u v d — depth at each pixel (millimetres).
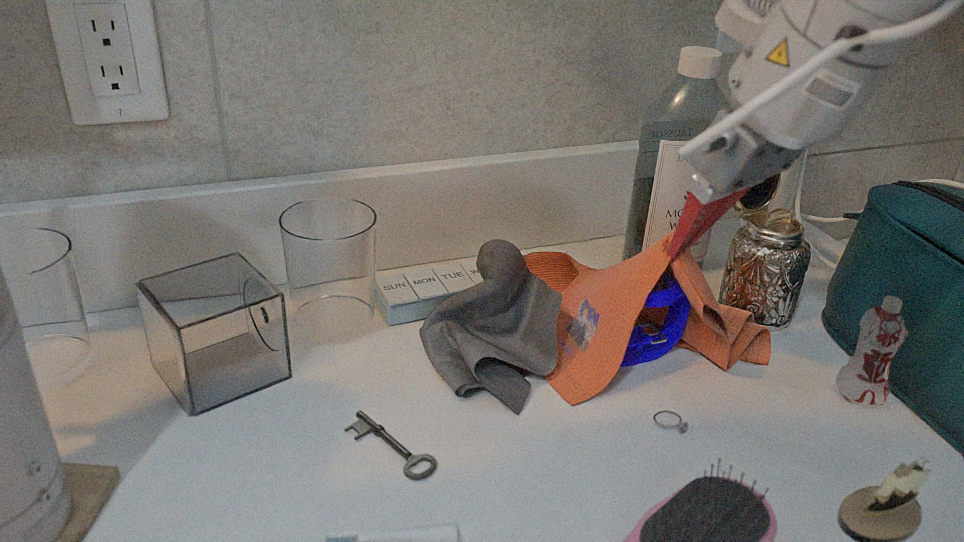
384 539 452
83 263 626
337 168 692
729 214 864
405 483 501
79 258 623
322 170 688
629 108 775
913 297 573
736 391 600
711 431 559
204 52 605
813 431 564
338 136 678
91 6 554
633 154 775
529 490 501
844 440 557
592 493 501
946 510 503
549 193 761
